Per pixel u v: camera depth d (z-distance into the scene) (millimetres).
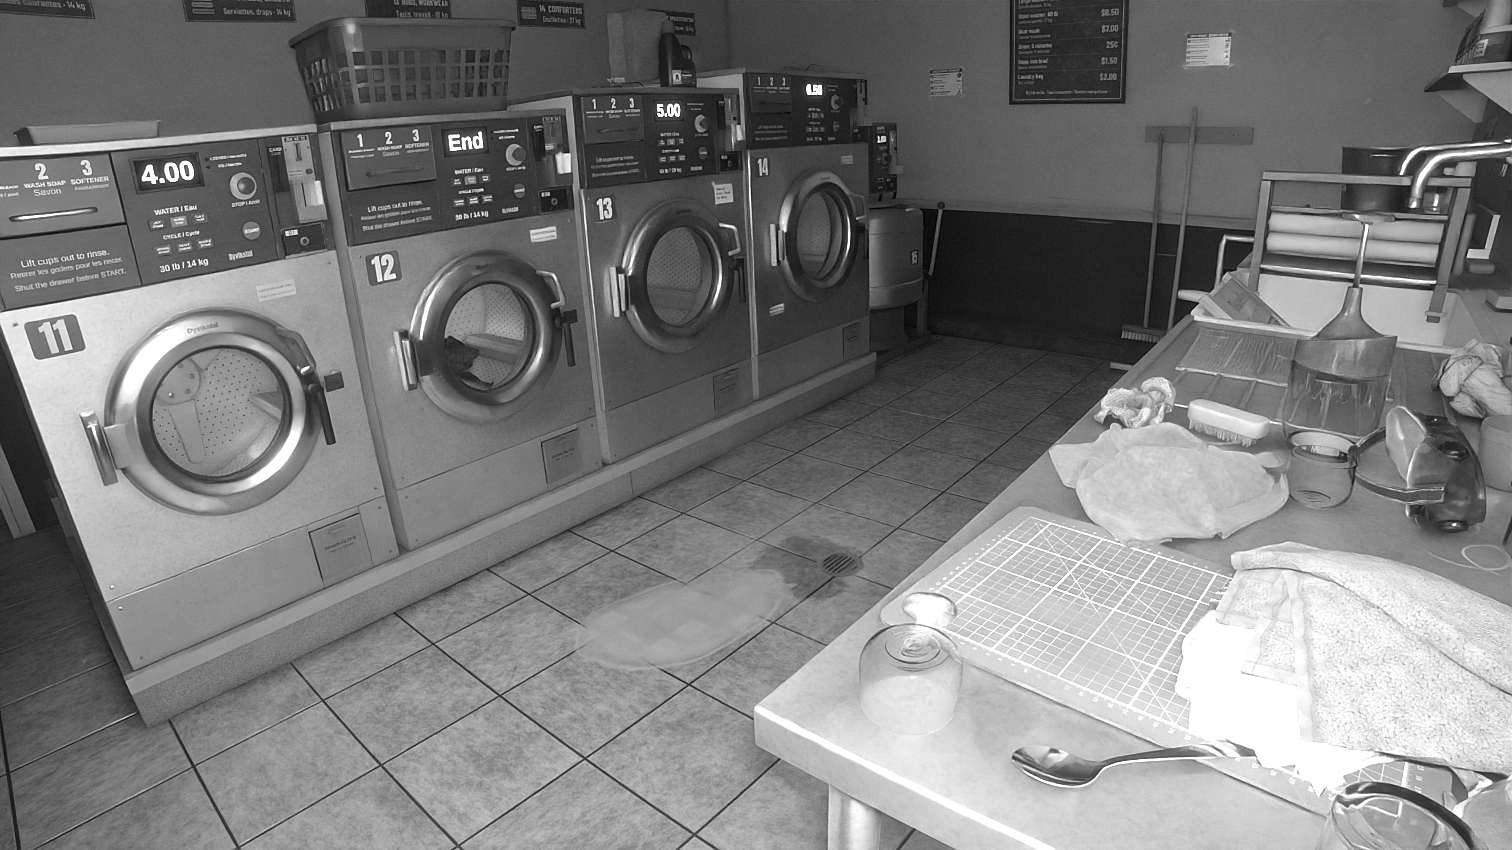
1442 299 1548
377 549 2102
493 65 2168
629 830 1414
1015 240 4271
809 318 3462
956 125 4289
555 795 1502
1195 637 478
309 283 1825
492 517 2380
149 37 2691
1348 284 1686
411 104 2027
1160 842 363
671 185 2691
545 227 2334
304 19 3116
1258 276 1796
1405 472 715
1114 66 3628
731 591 2208
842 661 531
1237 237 1848
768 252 3161
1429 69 2815
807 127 3191
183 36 2778
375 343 1992
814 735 464
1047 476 790
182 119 2843
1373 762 379
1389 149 2670
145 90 2721
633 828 1418
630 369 2714
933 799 411
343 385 1911
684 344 2823
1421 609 382
